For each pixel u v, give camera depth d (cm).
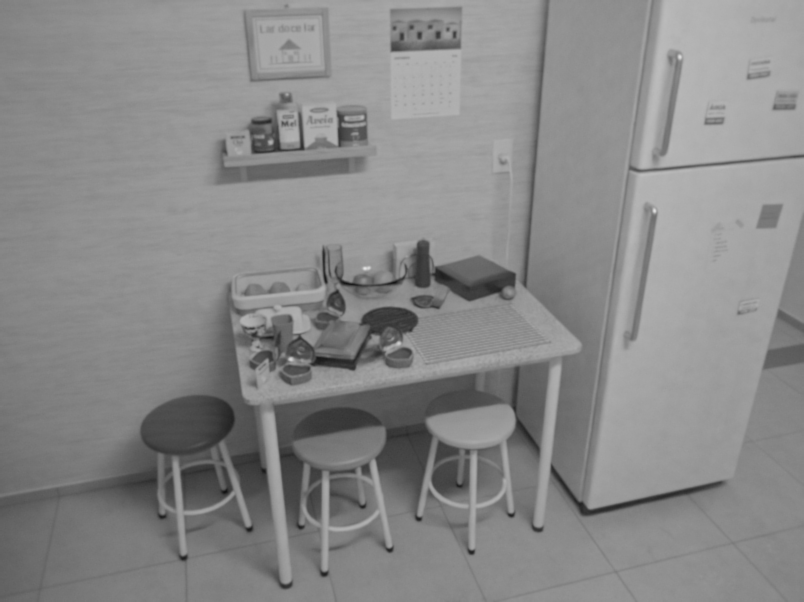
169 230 233.5
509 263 275.3
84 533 248.5
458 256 267.7
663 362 225.9
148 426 227.7
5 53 199.1
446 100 239.2
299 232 246.2
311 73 222.6
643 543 242.8
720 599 221.9
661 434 240.3
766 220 211.9
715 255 212.4
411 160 245.9
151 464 270.8
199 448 221.0
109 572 232.9
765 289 224.2
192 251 238.7
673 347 224.3
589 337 230.5
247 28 211.8
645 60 183.2
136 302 241.2
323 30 218.0
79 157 216.2
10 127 207.6
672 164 194.2
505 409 234.8
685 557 237.1
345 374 198.2
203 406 236.7
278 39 216.1
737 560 235.9
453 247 265.5
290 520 253.5
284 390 191.2
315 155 223.7
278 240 245.4
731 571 231.8
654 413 235.0
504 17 233.1
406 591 225.4
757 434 296.2
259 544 243.4
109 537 246.7
